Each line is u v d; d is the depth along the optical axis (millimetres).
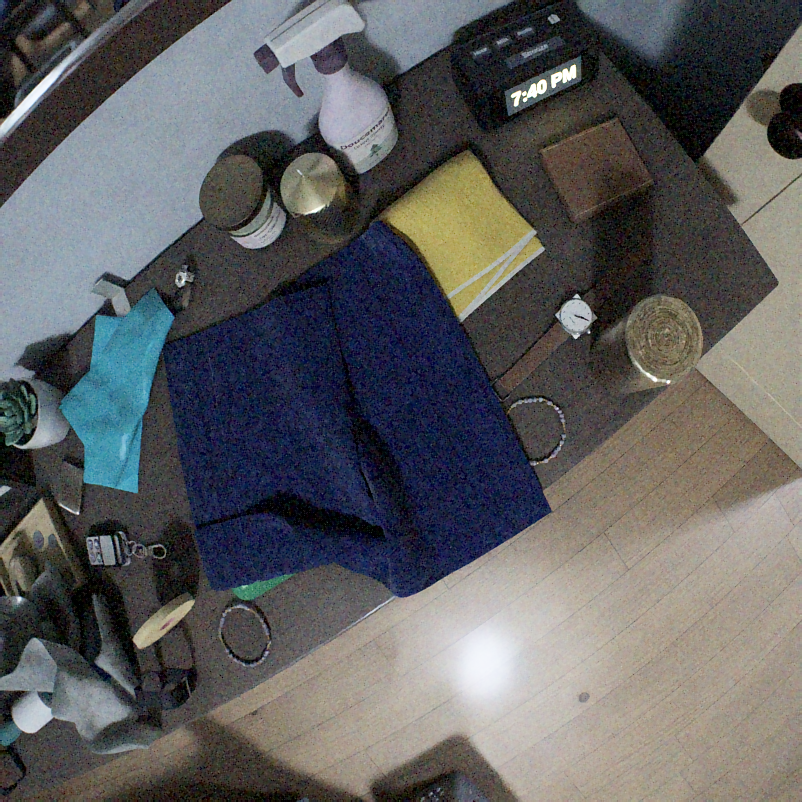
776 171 593
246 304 547
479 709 1175
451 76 600
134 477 507
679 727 1150
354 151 523
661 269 552
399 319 539
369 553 476
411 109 592
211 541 486
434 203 533
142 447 516
